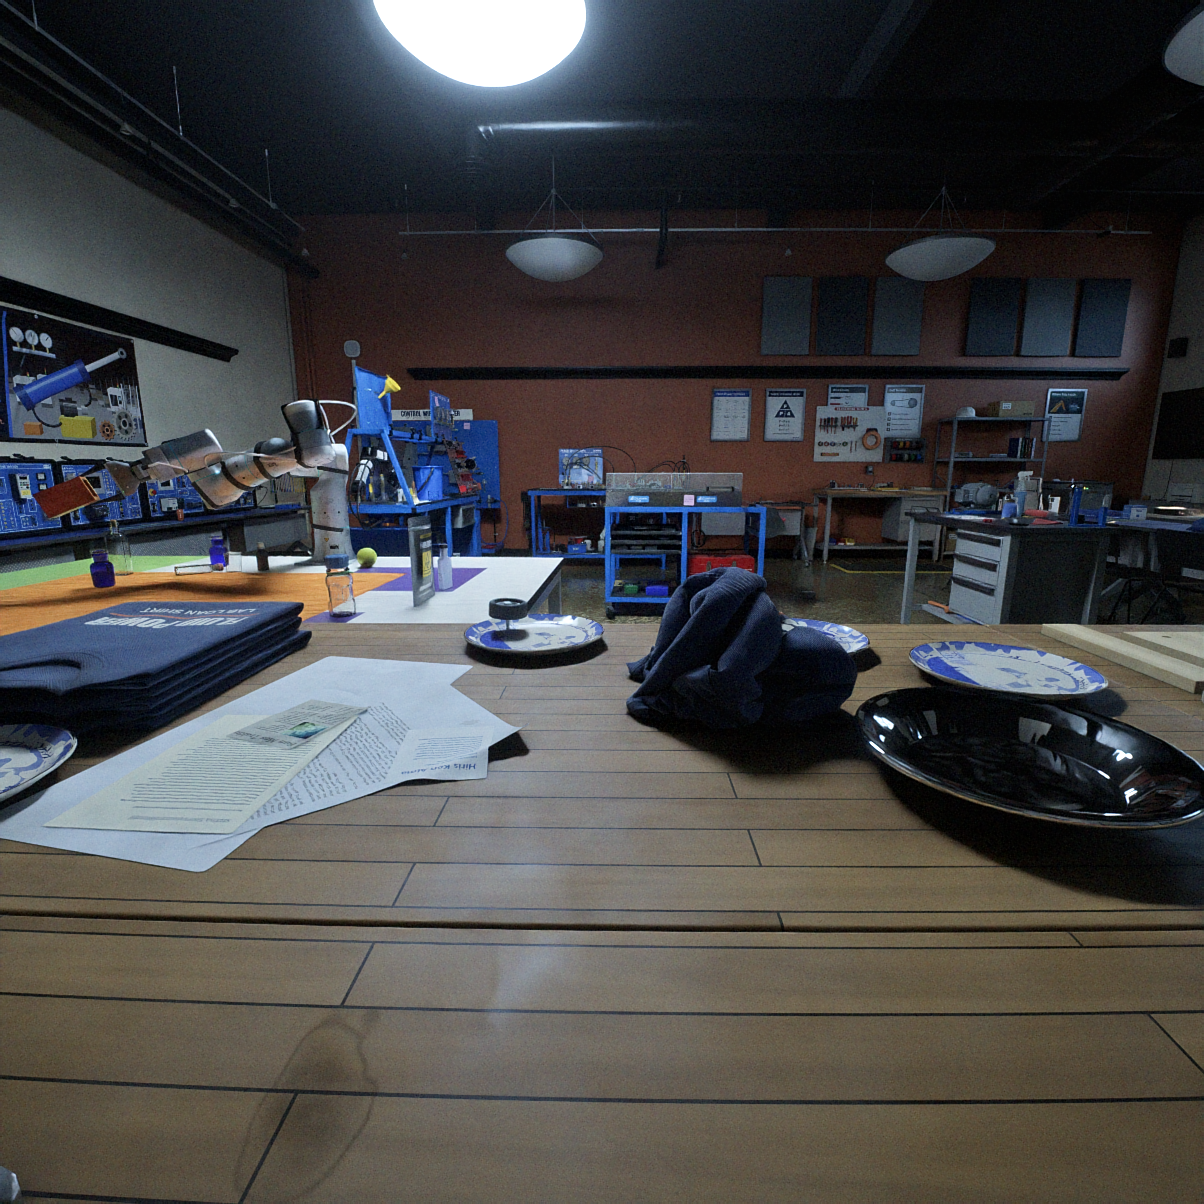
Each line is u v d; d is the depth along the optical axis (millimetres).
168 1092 248
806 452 7925
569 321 7647
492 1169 221
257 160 6092
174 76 4735
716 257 7459
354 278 7586
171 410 5581
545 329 7672
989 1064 260
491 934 338
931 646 828
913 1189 214
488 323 7670
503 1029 279
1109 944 326
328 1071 258
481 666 802
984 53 4501
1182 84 3743
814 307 7556
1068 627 928
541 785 499
